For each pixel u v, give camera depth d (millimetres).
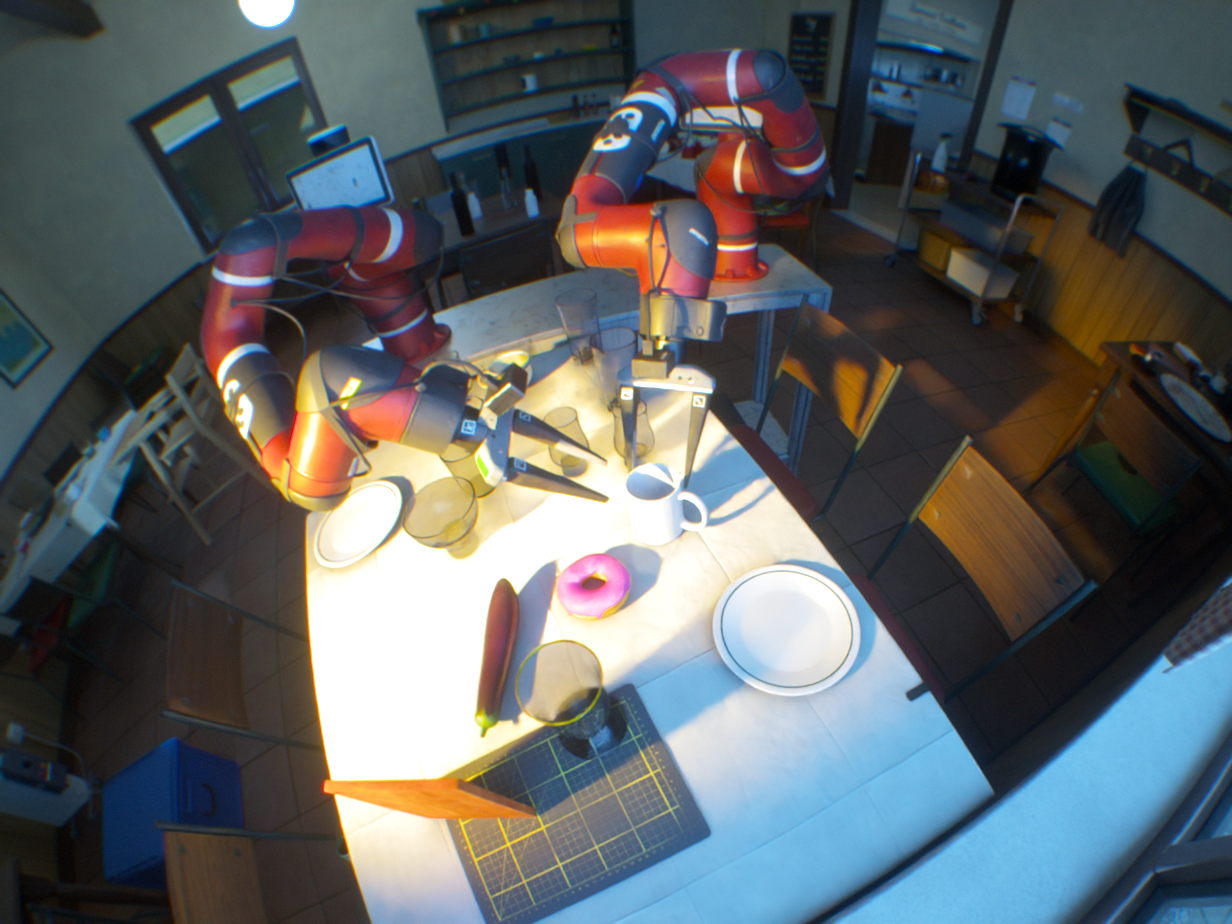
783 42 1952
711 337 506
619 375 559
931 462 1826
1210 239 1048
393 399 369
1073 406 2111
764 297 1013
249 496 1780
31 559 793
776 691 614
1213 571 1354
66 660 1210
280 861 1177
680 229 408
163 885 1025
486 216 1438
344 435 368
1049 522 1742
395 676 629
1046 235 1873
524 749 594
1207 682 626
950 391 2044
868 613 680
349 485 441
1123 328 1859
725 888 543
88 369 1305
